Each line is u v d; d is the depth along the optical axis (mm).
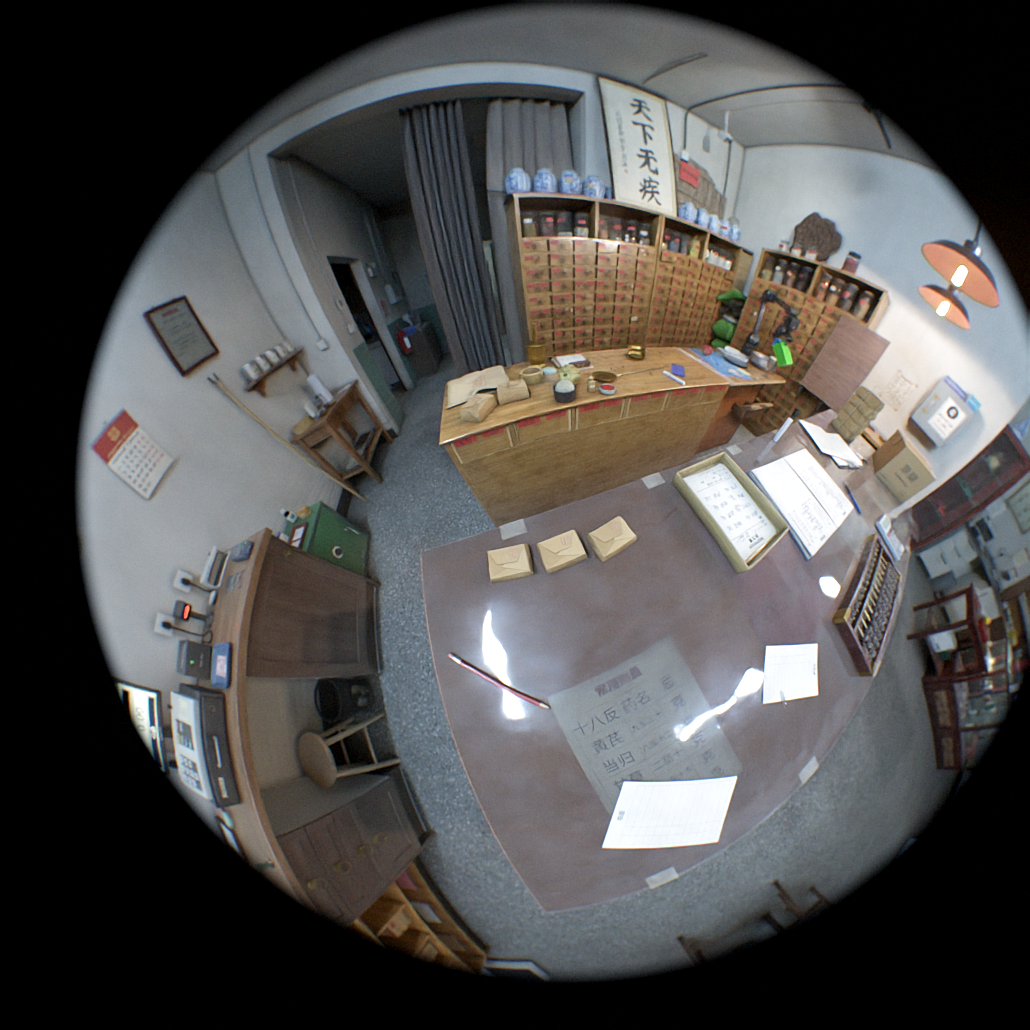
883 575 231
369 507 1554
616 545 346
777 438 524
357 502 1588
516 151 535
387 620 1034
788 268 967
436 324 3366
